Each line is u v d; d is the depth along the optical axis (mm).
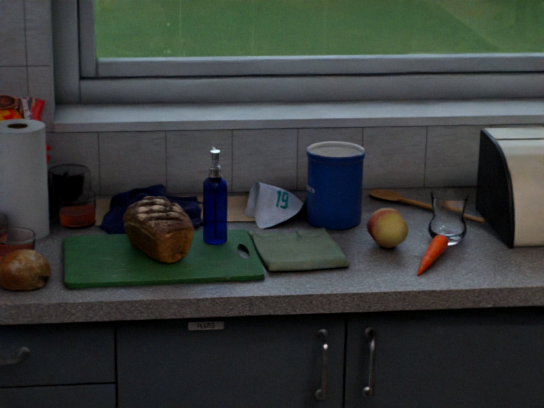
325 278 2531
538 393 2631
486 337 2576
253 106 3078
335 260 2575
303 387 2562
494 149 2782
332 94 3146
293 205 2897
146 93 3089
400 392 2592
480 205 2897
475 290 2496
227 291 2462
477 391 2613
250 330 2509
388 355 2562
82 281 2468
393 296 2479
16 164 2641
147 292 2451
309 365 2548
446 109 3079
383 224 2652
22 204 2669
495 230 2789
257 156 3002
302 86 3131
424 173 3065
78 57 3059
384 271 2570
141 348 2493
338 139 3013
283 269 2550
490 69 3193
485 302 2507
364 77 3143
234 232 2736
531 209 2696
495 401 2625
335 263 2573
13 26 2839
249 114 3008
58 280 2500
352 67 3148
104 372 2499
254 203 2847
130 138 2951
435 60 3168
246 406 2560
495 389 2616
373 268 2585
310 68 3136
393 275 2551
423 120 3019
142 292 2451
